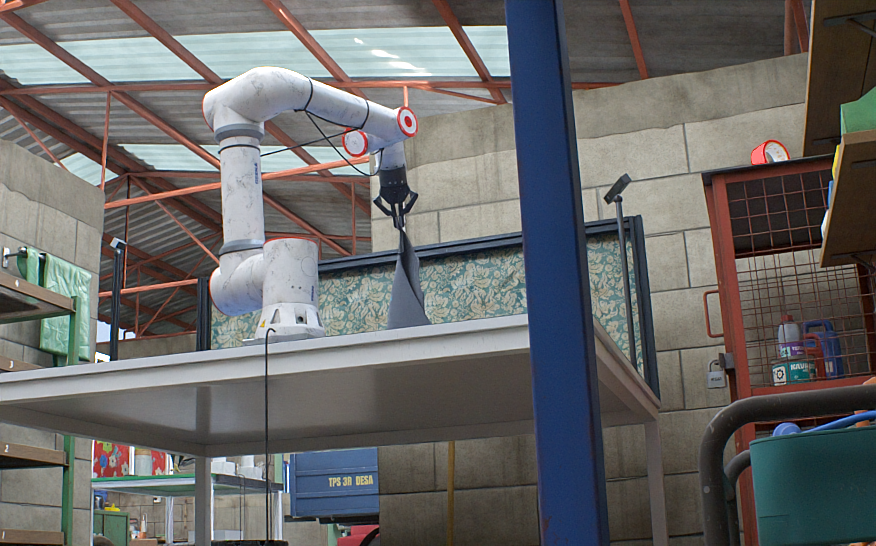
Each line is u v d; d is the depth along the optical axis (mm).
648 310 3001
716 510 941
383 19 6605
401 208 2677
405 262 2699
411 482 3578
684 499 3256
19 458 3199
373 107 2367
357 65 7351
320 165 7334
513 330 1816
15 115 8521
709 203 2648
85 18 7152
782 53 6110
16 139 9753
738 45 6161
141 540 11093
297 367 1940
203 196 11640
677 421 3330
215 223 12673
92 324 4348
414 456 3600
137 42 7528
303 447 3247
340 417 2828
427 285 3304
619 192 2861
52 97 8981
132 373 2064
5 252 3833
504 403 2694
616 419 2939
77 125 9674
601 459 663
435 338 1861
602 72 6848
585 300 677
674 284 3453
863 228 2049
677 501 3262
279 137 8944
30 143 9900
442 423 3031
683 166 3549
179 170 10724
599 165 3654
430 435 3116
